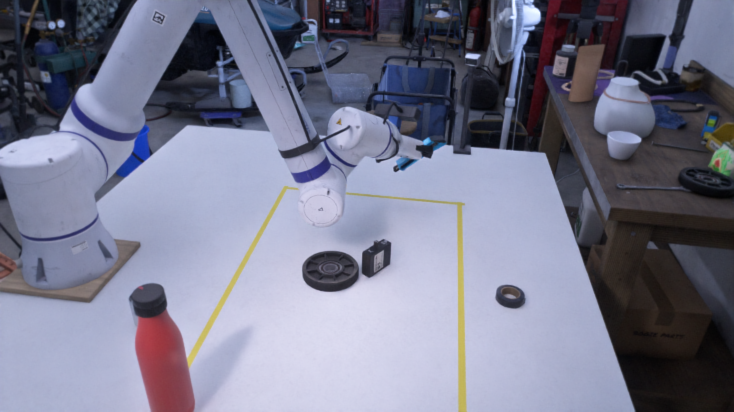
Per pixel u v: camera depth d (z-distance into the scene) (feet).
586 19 10.015
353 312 3.715
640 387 5.488
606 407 3.051
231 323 3.594
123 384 3.126
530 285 4.013
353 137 3.937
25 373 3.179
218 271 4.087
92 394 3.058
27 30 13.200
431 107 9.922
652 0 9.522
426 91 12.327
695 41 7.666
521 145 11.446
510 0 9.421
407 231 4.631
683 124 5.818
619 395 3.127
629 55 7.162
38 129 13.178
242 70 3.406
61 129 3.954
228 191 5.190
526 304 3.823
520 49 9.451
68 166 3.554
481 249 4.415
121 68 3.778
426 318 3.676
